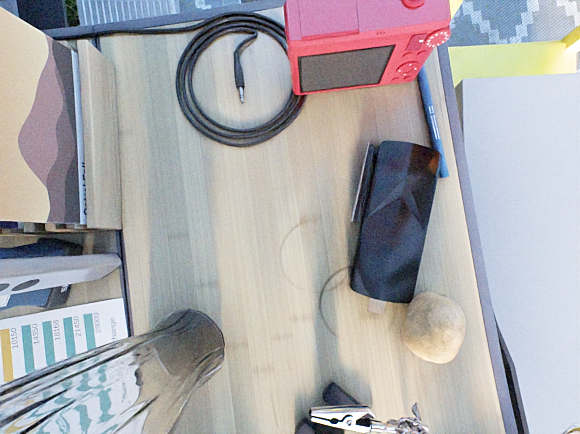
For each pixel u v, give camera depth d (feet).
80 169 0.737
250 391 0.777
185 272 0.800
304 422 0.744
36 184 0.645
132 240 0.810
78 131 0.742
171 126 0.823
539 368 2.115
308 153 0.804
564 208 2.165
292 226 0.795
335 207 0.794
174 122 0.823
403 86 0.803
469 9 3.111
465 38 3.093
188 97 0.825
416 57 0.681
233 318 0.789
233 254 0.798
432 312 0.635
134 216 0.814
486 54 2.579
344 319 0.778
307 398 0.771
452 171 0.787
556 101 2.207
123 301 0.803
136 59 0.836
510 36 3.076
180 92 0.827
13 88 0.627
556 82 2.214
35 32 0.679
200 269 0.799
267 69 0.821
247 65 0.823
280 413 0.771
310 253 0.790
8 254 0.625
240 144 0.803
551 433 2.092
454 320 0.619
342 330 0.776
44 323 0.805
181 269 0.801
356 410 0.453
